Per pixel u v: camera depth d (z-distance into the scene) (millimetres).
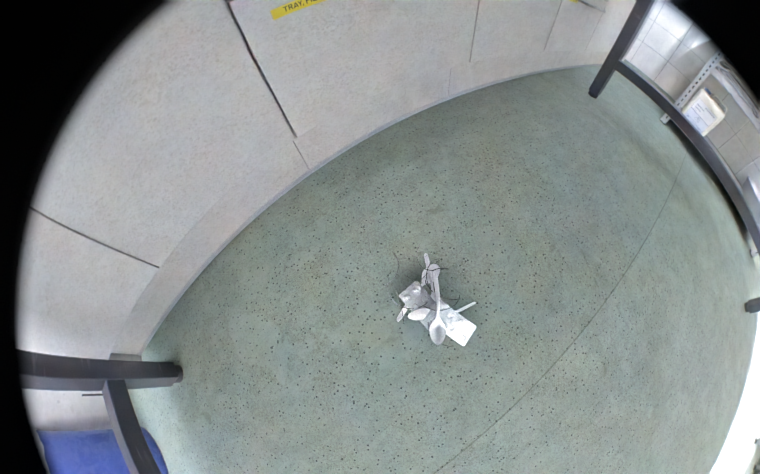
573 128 540
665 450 371
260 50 164
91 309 192
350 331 437
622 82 660
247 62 168
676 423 382
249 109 237
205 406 409
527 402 410
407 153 510
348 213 481
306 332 438
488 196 486
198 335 438
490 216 476
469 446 398
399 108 494
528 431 400
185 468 377
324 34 196
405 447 399
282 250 469
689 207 502
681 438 373
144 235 239
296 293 452
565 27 335
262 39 150
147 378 307
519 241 466
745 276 457
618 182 503
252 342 435
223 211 402
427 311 421
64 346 138
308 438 402
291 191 497
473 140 518
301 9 137
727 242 483
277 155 398
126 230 200
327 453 397
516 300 444
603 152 525
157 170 190
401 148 514
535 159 509
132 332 365
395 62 314
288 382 421
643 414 394
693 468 347
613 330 431
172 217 269
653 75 540
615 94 616
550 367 420
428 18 241
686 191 516
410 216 477
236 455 391
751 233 294
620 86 643
